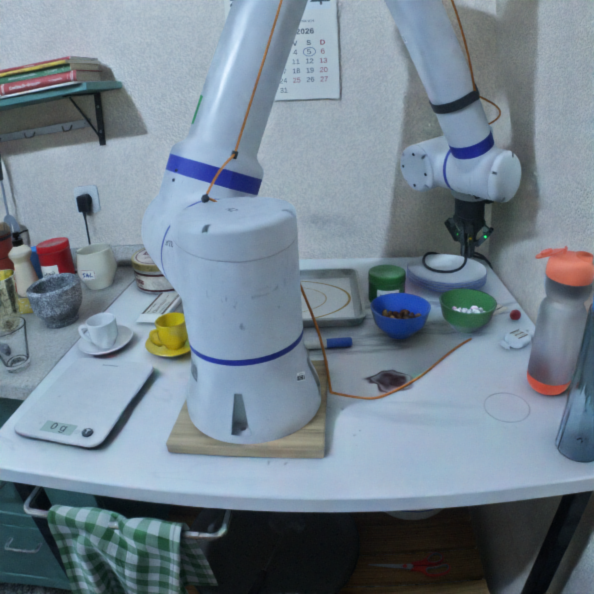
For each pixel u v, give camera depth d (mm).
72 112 1148
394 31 1041
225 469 570
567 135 729
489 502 519
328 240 1269
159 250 654
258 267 524
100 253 1103
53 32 1057
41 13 1036
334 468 567
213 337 554
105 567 565
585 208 690
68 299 922
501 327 876
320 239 1269
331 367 783
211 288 527
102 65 1095
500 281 1081
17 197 1253
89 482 542
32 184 1235
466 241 1150
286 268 553
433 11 631
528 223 952
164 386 744
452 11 1009
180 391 731
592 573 610
